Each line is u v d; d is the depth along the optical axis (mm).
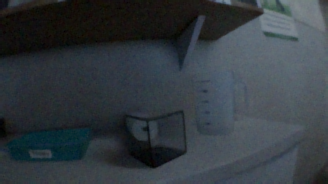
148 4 297
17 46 347
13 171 155
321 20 962
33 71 426
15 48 355
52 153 219
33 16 235
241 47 634
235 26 445
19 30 265
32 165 191
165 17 368
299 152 757
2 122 331
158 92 535
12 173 148
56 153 222
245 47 640
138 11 322
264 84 663
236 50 625
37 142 302
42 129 428
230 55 616
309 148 801
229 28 463
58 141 322
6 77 392
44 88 437
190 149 272
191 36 425
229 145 262
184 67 529
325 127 891
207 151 252
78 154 236
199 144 291
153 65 534
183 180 184
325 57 919
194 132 378
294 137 247
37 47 406
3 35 253
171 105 545
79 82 471
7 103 391
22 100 411
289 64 731
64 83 457
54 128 441
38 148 210
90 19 320
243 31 643
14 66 403
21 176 148
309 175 826
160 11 333
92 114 478
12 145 189
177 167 208
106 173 196
